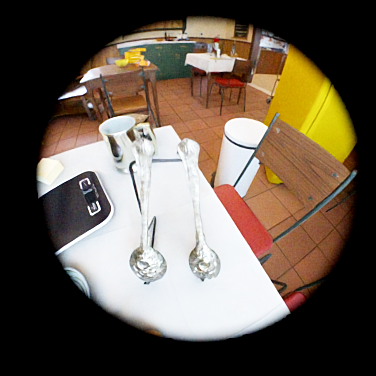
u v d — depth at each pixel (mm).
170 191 347
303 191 479
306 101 867
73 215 270
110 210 286
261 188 1327
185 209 317
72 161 402
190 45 3238
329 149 1016
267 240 560
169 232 281
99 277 217
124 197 329
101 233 270
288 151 513
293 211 1173
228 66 1984
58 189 310
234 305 204
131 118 345
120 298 200
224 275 235
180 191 348
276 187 1343
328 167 398
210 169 1461
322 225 1086
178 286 221
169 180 370
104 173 376
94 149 442
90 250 246
